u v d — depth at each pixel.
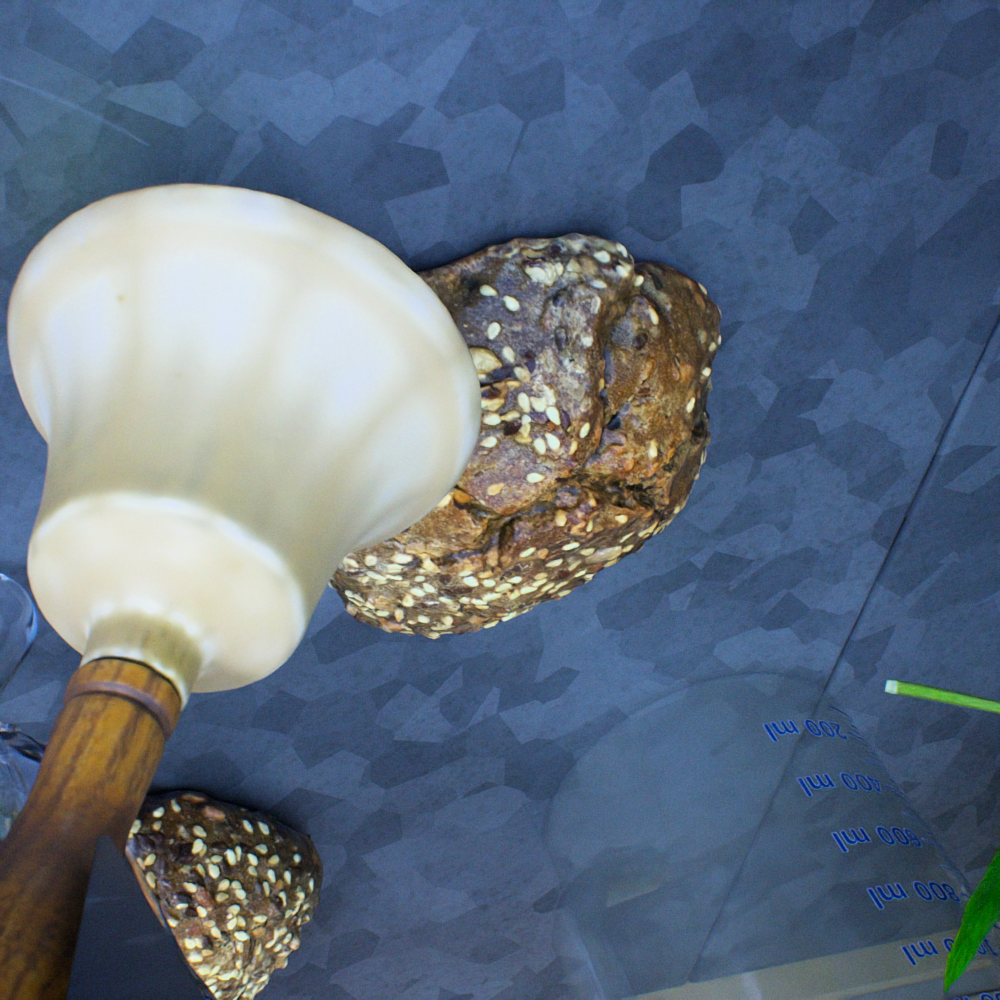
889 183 0.505
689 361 0.492
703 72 0.459
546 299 0.467
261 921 0.569
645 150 0.469
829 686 0.654
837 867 0.737
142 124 0.416
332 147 0.437
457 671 0.578
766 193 0.492
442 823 0.628
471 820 0.632
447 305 0.464
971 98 0.495
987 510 0.616
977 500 0.611
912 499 0.599
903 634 0.647
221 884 0.559
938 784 0.722
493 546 0.485
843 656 0.645
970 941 0.485
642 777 0.641
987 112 0.500
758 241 0.502
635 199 0.478
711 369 0.502
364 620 0.518
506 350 0.466
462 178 0.455
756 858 0.712
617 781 0.637
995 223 0.529
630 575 0.576
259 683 0.551
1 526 0.478
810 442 0.564
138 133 0.417
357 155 0.441
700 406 0.505
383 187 0.449
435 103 0.438
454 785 0.616
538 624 0.576
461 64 0.434
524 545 0.482
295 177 0.439
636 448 0.484
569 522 0.480
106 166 0.420
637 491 0.496
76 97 0.406
